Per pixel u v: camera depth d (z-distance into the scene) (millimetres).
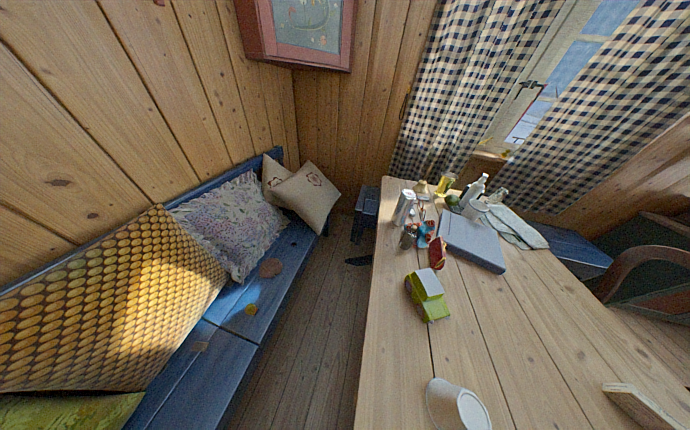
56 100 281
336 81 977
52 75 267
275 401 631
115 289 305
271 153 926
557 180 889
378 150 1200
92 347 271
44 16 246
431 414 225
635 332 932
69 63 280
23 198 267
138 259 343
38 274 274
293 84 1058
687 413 233
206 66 521
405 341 302
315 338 829
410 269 440
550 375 268
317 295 1018
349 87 981
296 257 760
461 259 479
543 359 287
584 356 293
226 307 555
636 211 945
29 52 242
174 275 402
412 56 808
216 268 544
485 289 403
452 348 296
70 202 319
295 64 749
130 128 385
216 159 650
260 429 568
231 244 593
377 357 280
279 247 797
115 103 350
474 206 644
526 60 624
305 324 878
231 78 623
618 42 521
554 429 217
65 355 247
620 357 293
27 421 231
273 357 747
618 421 224
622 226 996
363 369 265
